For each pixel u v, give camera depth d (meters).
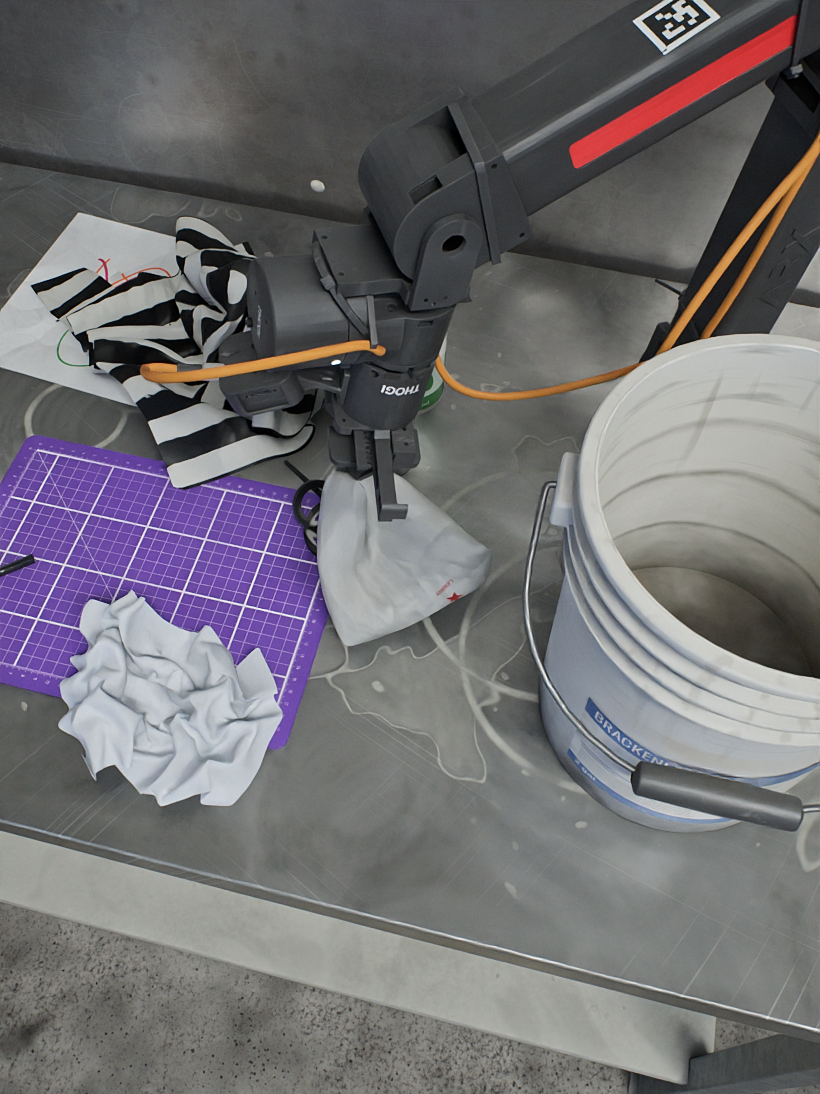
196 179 1.005
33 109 0.979
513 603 0.761
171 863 0.652
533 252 0.981
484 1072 1.384
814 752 0.526
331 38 0.839
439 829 0.667
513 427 0.854
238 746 0.670
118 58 0.906
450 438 0.846
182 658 0.727
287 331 0.513
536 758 0.695
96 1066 1.379
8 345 0.894
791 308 0.937
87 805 0.672
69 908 1.225
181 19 0.857
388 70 0.852
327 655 0.735
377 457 0.618
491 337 0.910
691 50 0.454
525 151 0.470
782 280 0.625
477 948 0.634
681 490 0.654
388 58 0.842
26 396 0.863
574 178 0.494
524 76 0.482
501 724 0.708
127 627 0.690
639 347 0.906
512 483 0.822
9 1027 1.403
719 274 0.535
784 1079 0.876
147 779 0.679
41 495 0.803
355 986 1.183
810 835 0.669
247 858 0.655
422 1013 1.170
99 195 1.006
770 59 0.472
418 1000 1.176
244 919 1.222
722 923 0.638
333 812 0.672
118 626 0.715
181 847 0.658
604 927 0.635
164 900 1.232
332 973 1.191
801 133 0.544
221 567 0.770
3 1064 1.378
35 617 0.744
